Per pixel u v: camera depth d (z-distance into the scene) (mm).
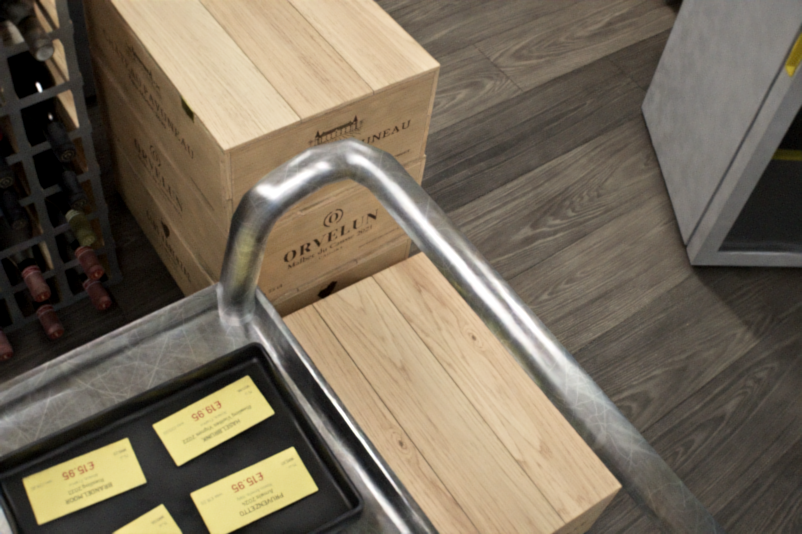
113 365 537
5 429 505
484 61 2141
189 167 1301
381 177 489
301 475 503
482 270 455
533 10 2282
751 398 1652
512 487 1307
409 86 1273
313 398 537
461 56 2144
